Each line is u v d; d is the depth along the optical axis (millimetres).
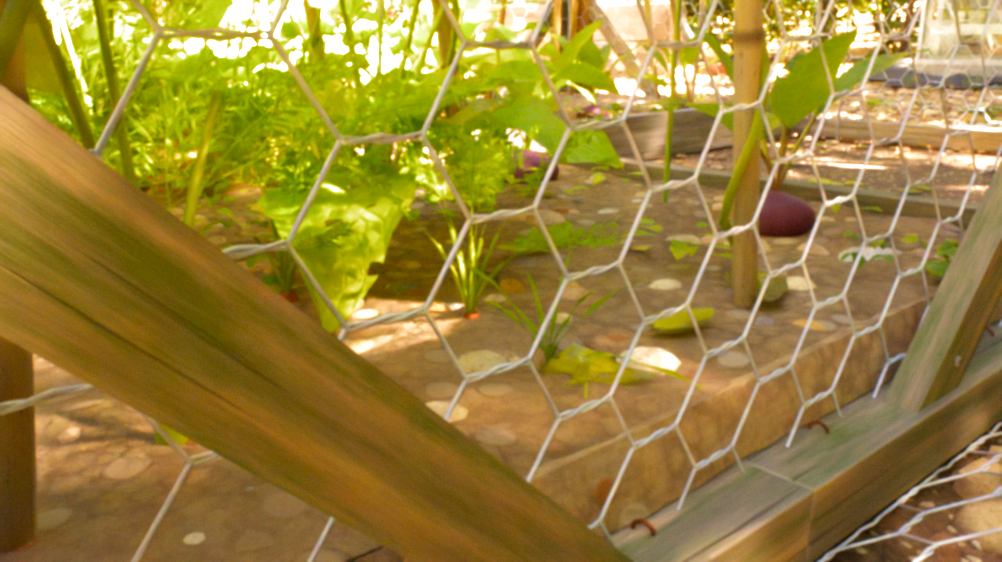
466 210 250
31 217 153
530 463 337
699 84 4097
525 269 618
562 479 328
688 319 494
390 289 573
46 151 152
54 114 363
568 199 881
